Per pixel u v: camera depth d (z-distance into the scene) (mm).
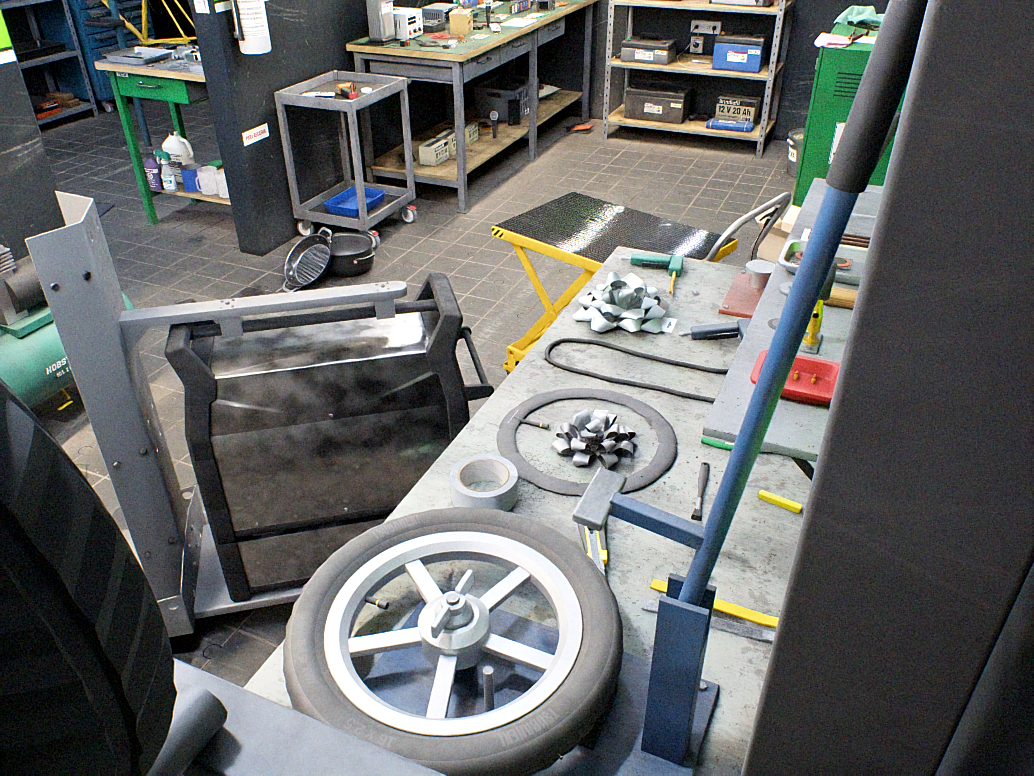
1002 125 117
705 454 1475
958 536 153
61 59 6347
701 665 907
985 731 195
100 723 236
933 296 133
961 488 148
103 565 233
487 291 3907
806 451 865
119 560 240
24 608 213
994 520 149
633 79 6014
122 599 241
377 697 963
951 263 130
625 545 1287
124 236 4481
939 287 132
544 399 1608
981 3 111
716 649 1122
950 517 152
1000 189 122
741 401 941
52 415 3088
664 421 1546
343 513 2081
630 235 2849
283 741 371
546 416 1575
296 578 2160
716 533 786
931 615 164
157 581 2103
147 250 4323
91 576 230
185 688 370
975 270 129
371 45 4408
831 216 595
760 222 4146
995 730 188
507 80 5810
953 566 157
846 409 149
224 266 4155
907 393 143
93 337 1748
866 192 1461
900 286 135
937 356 138
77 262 1668
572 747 929
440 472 1439
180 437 2969
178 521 2113
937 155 123
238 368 1866
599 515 811
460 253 4266
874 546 162
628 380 1660
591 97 6209
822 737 194
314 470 1990
